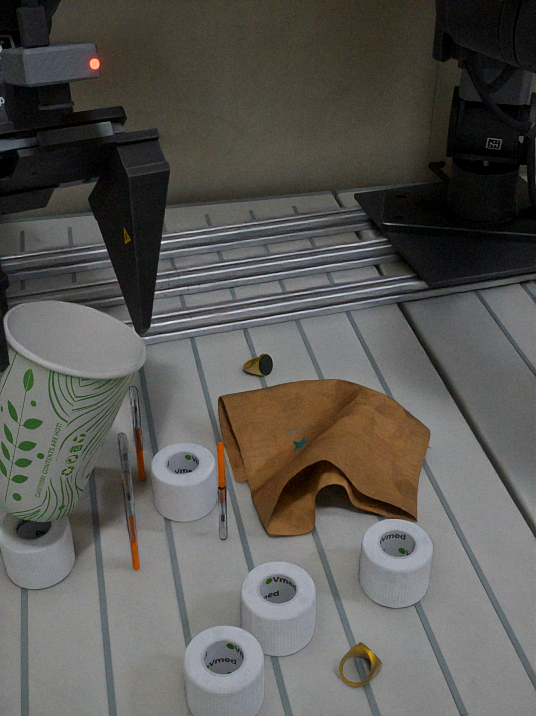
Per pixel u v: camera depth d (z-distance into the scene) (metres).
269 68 0.989
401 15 0.986
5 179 0.505
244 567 0.622
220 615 0.590
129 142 0.511
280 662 0.562
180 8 0.936
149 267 0.532
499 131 0.849
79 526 0.651
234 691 0.507
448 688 0.549
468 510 0.665
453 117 0.860
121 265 0.546
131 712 0.535
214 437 0.726
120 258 0.545
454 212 0.932
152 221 0.522
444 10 0.430
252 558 0.628
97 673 0.556
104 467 0.699
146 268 0.531
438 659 0.564
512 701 0.542
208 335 0.837
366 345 0.825
